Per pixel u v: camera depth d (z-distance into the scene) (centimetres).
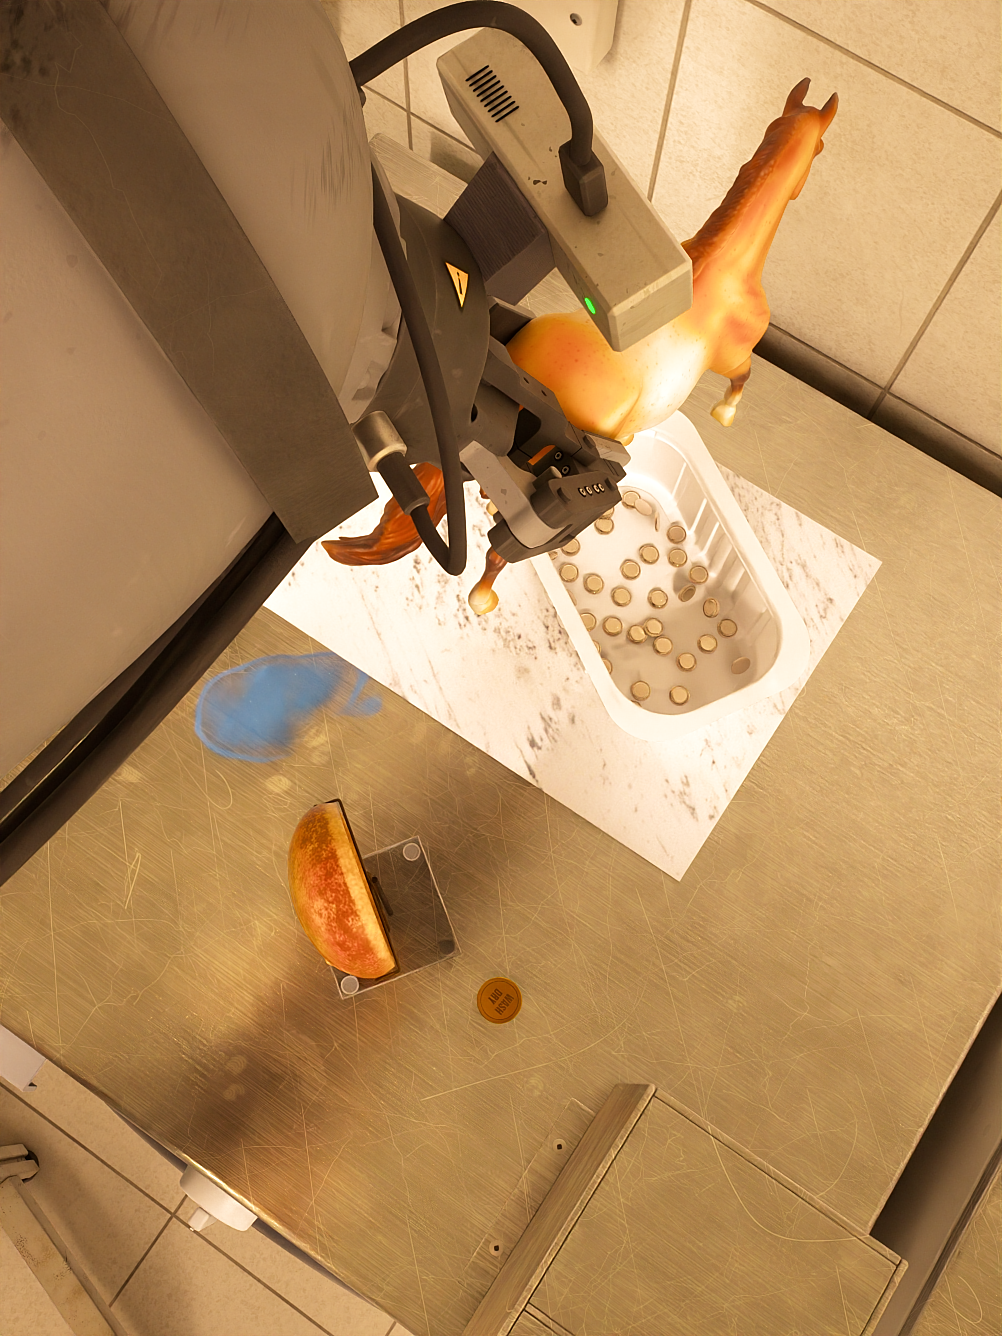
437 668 80.9
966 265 79.0
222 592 23.5
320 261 20.2
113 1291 167.8
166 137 16.0
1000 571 83.4
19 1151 167.5
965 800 79.2
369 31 94.4
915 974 76.2
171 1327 166.7
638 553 83.1
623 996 75.6
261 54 18.3
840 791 79.2
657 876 77.6
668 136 85.0
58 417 16.9
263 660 81.0
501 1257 71.3
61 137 15.7
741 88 77.9
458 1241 71.8
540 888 77.3
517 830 78.2
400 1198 72.4
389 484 33.4
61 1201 170.7
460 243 36.1
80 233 16.4
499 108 35.7
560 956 76.2
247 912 76.6
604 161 35.0
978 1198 73.4
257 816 78.2
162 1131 73.2
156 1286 168.0
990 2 64.0
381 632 81.5
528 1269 60.2
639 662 81.0
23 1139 172.7
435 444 37.1
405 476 33.2
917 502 84.7
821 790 79.2
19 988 75.2
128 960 75.8
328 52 20.2
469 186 36.4
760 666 79.5
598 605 82.0
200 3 17.4
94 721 28.6
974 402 89.0
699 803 78.8
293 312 19.9
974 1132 79.8
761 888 77.5
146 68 16.8
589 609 81.9
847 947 76.6
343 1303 167.7
